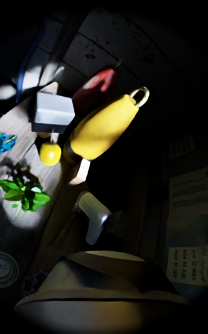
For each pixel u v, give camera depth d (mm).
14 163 290
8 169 275
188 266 181
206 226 202
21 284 186
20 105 347
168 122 567
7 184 228
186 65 322
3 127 293
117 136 273
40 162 338
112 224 366
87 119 267
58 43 336
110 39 341
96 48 389
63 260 61
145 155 578
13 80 603
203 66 288
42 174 331
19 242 231
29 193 244
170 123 566
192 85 380
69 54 434
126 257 58
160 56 340
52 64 428
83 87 309
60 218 319
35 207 240
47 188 327
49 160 309
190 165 334
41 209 297
